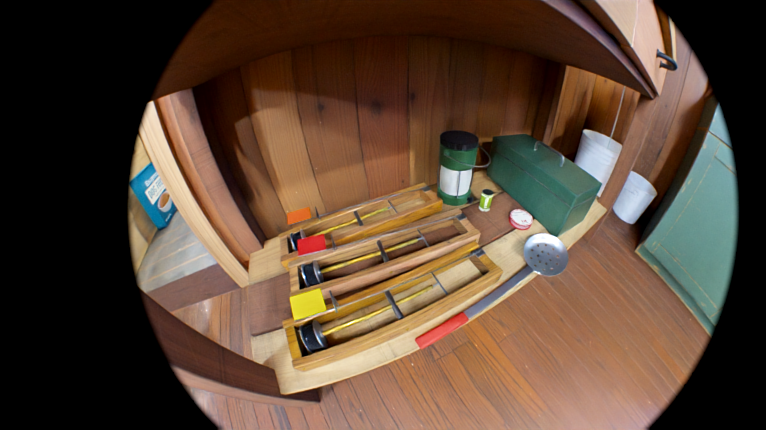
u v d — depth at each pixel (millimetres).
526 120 847
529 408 355
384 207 622
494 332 538
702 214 366
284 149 451
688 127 507
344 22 167
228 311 473
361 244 480
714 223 314
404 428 329
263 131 391
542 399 369
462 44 508
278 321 345
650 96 337
